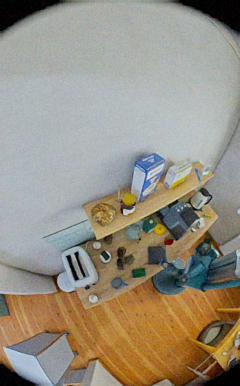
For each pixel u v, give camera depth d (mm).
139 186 540
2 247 475
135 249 906
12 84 123
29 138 259
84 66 183
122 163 528
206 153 898
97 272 783
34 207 443
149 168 457
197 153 808
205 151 859
